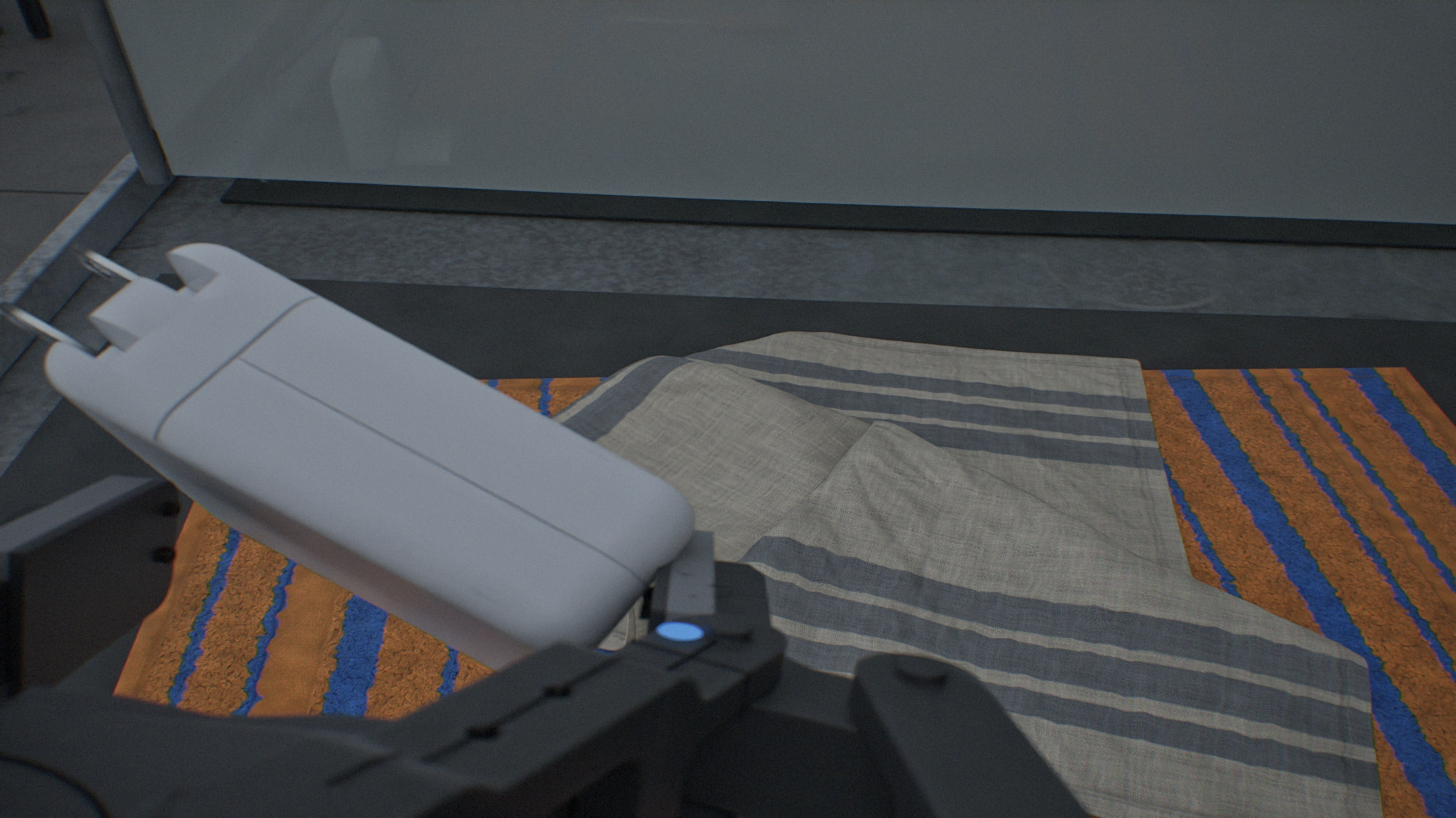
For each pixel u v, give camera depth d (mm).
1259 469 537
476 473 138
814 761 114
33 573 127
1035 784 96
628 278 663
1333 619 466
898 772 99
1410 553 497
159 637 441
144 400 136
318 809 69
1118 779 404
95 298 629
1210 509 515
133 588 153
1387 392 587
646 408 533
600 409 534
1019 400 570
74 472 516
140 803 80
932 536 482
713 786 118
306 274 654
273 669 431
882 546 472
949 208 732
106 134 2369
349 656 436
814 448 516
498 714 88
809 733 113
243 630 444
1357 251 711
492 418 141
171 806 67
